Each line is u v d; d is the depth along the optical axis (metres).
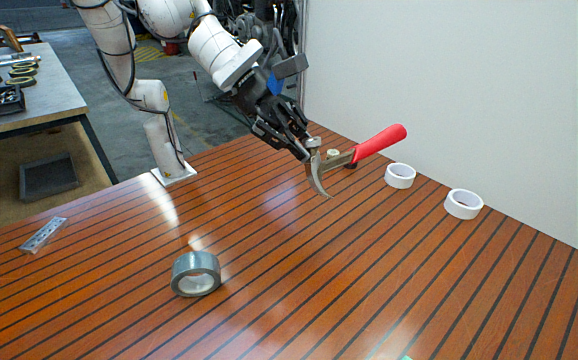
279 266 0.730
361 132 1.193
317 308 0.643
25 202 1.726
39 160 2.033
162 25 0.438
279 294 0.669
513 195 0.851
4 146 2.253
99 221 0.848
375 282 0.697
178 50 5.442
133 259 0.742
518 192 0.838
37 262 0.731
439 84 0.877
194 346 0.577
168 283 0.688
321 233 0.821
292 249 0.774
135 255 0.752
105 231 0.817
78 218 0.857
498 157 0.839
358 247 0.782
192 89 4.008
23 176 1.931
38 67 1.915
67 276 0.700
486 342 0.589
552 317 0.633
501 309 0.646
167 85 4.124
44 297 0.656
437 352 0.573
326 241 0.797
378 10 0.923
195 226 0.836
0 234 0.804
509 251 0.777
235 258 0.748
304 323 0.616
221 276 0.705
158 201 0.921
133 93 0.801
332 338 0.592
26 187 1.849
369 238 0.808
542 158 0.759
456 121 0.885
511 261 0.751
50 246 0.772
